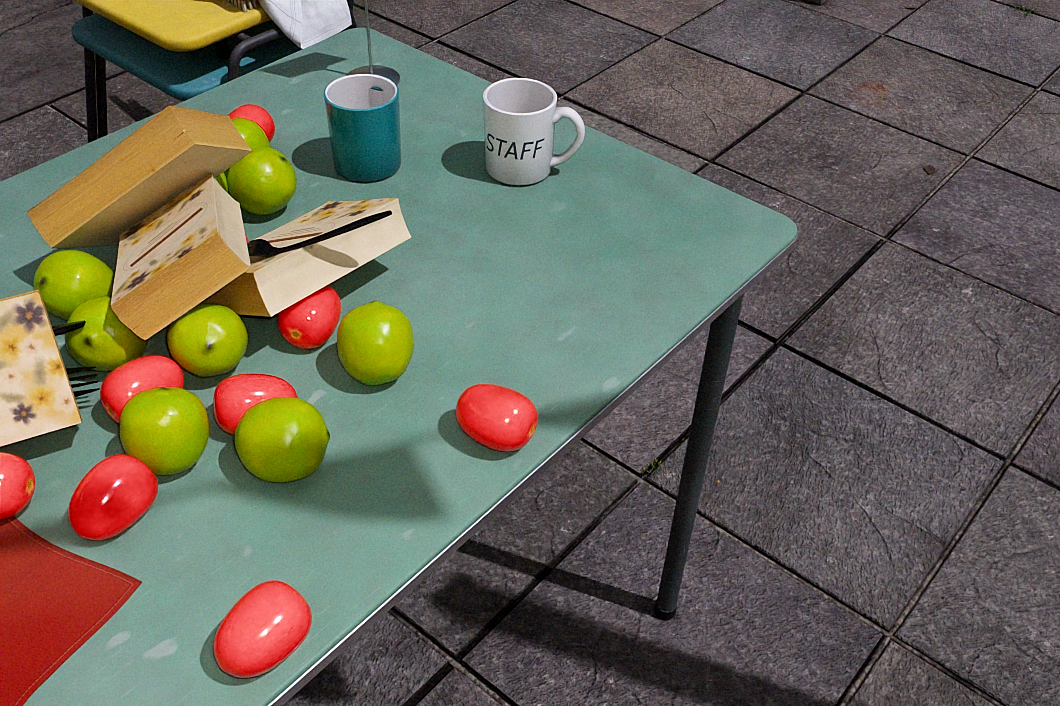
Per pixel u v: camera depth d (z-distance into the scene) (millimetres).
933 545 1723
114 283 898
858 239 2342
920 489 1810
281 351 951
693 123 2692
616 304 1014
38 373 817
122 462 785
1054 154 2634
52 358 820
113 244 1046
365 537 802
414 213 1115
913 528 1747
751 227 1114
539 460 865
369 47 1294
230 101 1275
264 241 925
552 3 3190
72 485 831
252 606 694
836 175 2532
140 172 925
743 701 1507
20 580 763
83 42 1976
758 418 1924
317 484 839
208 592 761
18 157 2485
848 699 1517
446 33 3027
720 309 1026
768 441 1883
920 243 2338
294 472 810
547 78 2844
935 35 3106
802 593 1645
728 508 1767
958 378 2018
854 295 2196
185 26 1808
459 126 1248
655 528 1731
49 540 791
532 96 1158
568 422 897
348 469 851
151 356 874
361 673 1522
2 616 741
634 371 946
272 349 953
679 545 1475
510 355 956
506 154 1128
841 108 2770
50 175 1147
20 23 2992
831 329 2113
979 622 1616
